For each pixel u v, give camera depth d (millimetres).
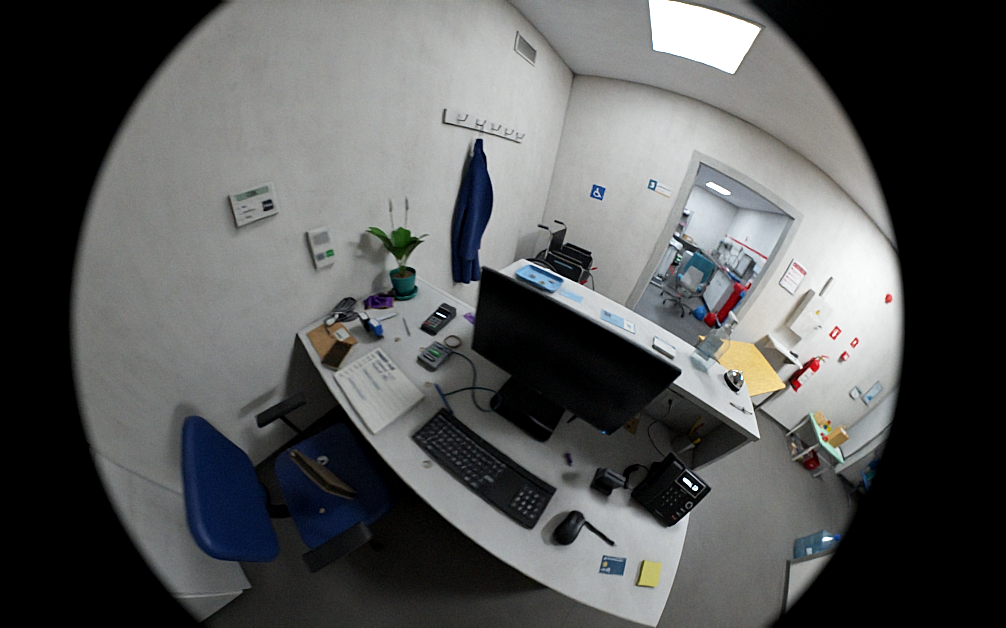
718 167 1063
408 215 1069
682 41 367
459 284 1794
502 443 631
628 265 2110
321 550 329
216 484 240
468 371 828
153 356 263
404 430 618
